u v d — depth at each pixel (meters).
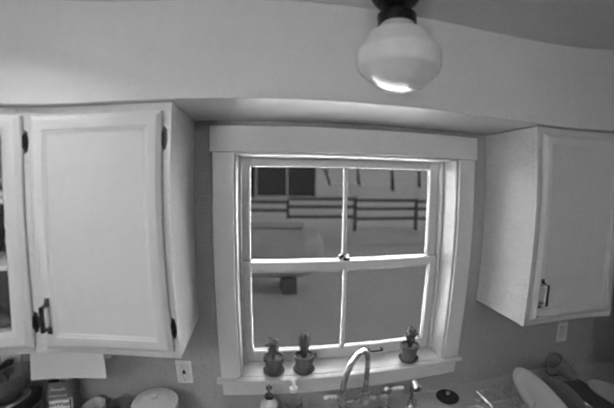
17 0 0.712
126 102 0.787
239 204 1.247
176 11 0.769
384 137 1.183
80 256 0.784
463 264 1.267
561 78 0.940
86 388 1.108
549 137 0.948
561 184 0.975
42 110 0.758
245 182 1.294
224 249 1.136
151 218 0.800
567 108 0.950
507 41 0.903
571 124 0.955
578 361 1.429
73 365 0.947
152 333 0.823
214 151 1.108
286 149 1.139
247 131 1.118
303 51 0.822
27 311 0.769
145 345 0.815
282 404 1.219
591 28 0.834
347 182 1.352
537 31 0.860
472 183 1.250
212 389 1.176
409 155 1.200
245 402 1.198
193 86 0.790
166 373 1.148
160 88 0.779
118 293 0.804
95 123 0.763
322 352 1.347
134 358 1.128
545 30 0.851
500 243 1.168
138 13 0.755
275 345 1.217
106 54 0.751
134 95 0.770
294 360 1.333
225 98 0.807
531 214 1.001
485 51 0.893
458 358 1.280
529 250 1.005
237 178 1.193
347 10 0.830
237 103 0.867
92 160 0.775
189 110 0.936
